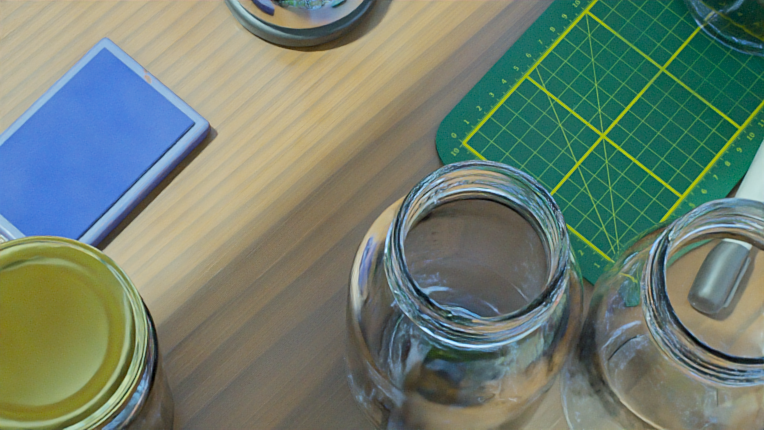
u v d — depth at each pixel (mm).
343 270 806
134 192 805
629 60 851
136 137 813
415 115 838
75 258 652
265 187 820
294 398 782
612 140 834
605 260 810
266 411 779
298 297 800
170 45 847
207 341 790
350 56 849
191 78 840
